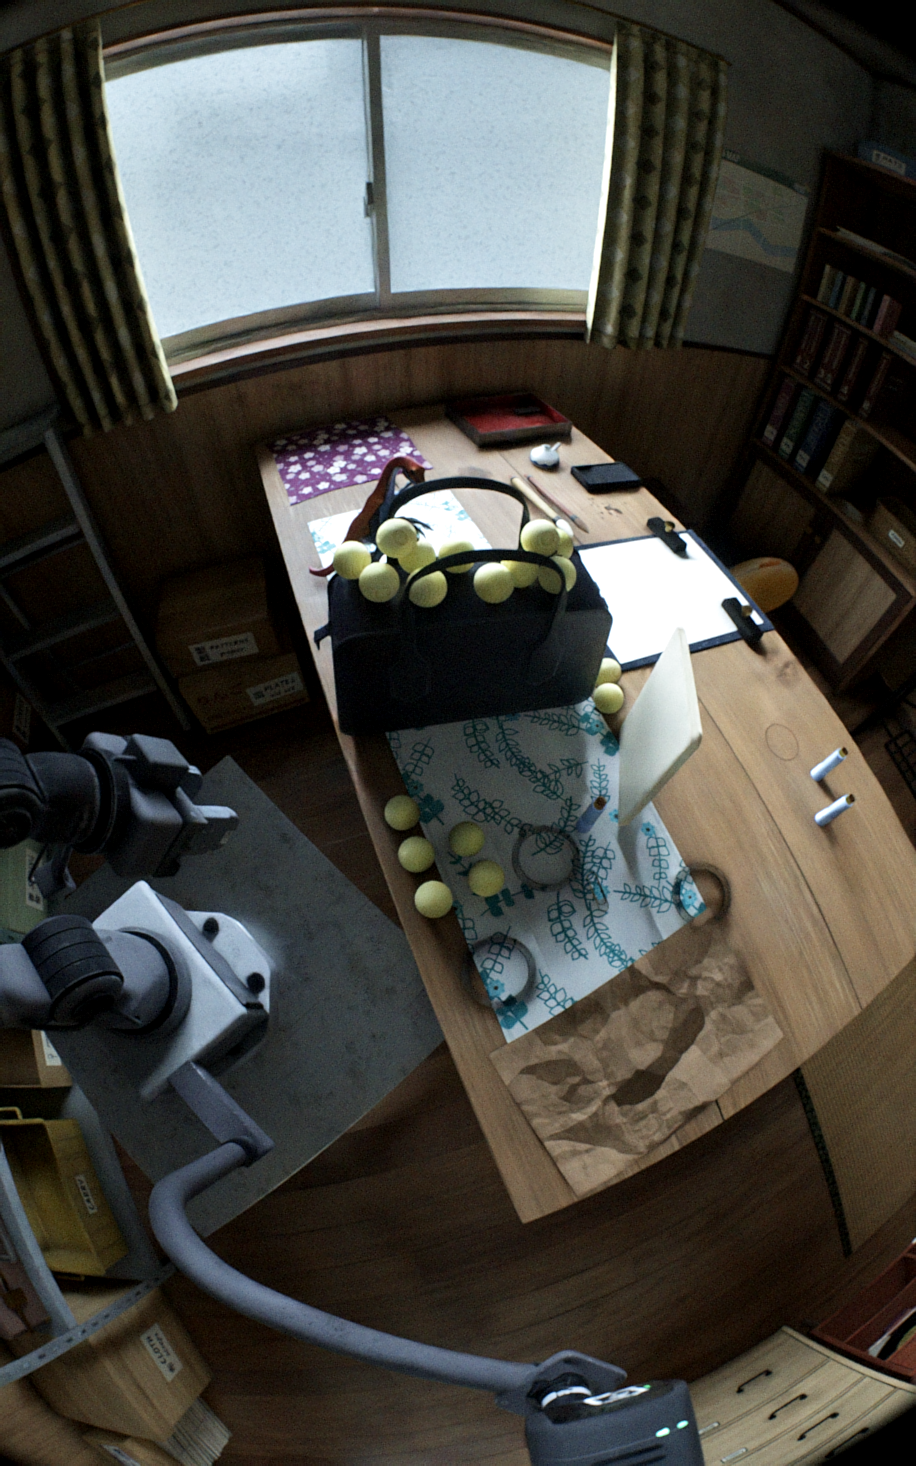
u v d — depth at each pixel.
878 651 1.323
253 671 1.362
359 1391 0.514
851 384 1.008
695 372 1.249
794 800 0.604
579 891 0.561
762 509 1.604
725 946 0.511
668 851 0.579
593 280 0.921
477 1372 0.125
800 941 0.506
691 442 1.509
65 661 1.423
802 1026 0.450
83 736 1.525
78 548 1.142
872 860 0.548
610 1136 0.414
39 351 0.691
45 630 1.108
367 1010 0.633
